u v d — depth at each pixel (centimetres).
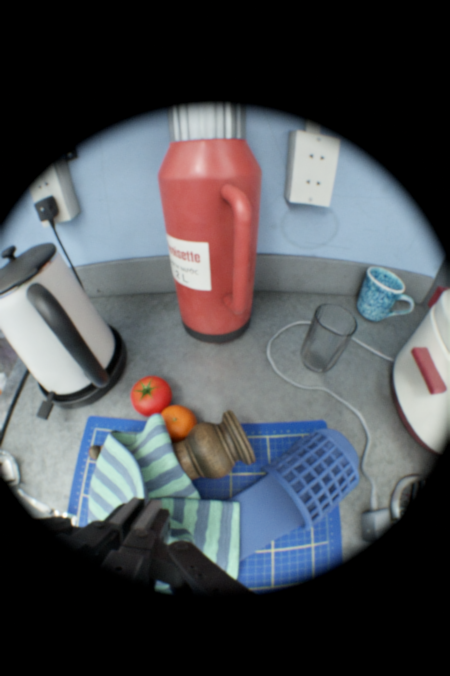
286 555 19.0
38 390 34.1
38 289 17.8
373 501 20.3
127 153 27.4
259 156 28.4
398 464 24.3
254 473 25.9
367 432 27.7
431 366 20.6
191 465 22.1
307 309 45.1
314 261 41.9
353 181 29.3
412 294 45.2
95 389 32.2
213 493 24.5
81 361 22.1
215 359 37.7
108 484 21.2
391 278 38.8
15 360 51.3
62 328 18.6
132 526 8.1
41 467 25.5
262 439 28.7
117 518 8.6
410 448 25.4
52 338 24.0
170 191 21.0
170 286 48.3
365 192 30.4
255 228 26.2
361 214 34.0
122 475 20.7
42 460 26.2
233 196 18.2
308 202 30.6
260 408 31.9
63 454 27.2
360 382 33.6
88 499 23.2
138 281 47.0
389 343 38.7
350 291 47.1
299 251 42.4
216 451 21.7
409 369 26.3
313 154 24.2
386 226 34.8
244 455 22.0
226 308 33.1
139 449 23.5
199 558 6.2
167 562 6.2
